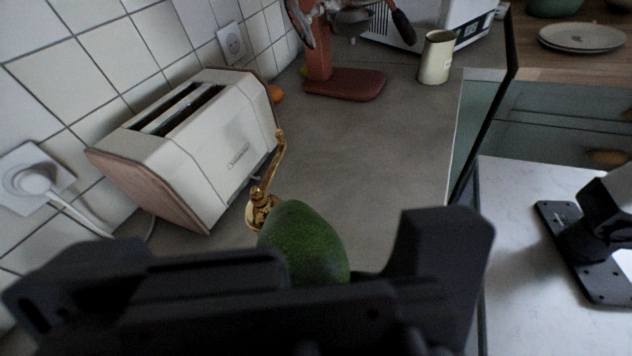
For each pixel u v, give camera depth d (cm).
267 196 26.0
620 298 38.3
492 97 78.9
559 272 42.7
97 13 40.1
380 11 86.6
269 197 26.7
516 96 78.2
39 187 35.9
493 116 85.7
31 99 35.7
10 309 5.4
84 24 39.0
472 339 77.9
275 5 78.9
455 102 64.7
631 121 71.6
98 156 36.1
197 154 38.8
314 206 48.1
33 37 34.6
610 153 77.8
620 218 33.7
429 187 47.7
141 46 47.0
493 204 53.0
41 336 5.8
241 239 45.2
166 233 48.2
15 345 37.8
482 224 6.1
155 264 5.4
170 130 41.4
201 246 45.3
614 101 69.9
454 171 105.3
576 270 41.7
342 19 60.4
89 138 43.0
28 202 37.3
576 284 41.2
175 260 5.5
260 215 25.6
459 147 96.3
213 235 46.6
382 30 89.9
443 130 58.0
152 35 48.4
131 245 6.4
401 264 7.4
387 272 8.8
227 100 44.2
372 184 49.9
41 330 5.8
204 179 41.3
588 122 75.4
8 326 39.0
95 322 5.0
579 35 74.9
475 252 6.4
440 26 72.8
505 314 39.7
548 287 41.4
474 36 82.5
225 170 45.3
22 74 34.4
